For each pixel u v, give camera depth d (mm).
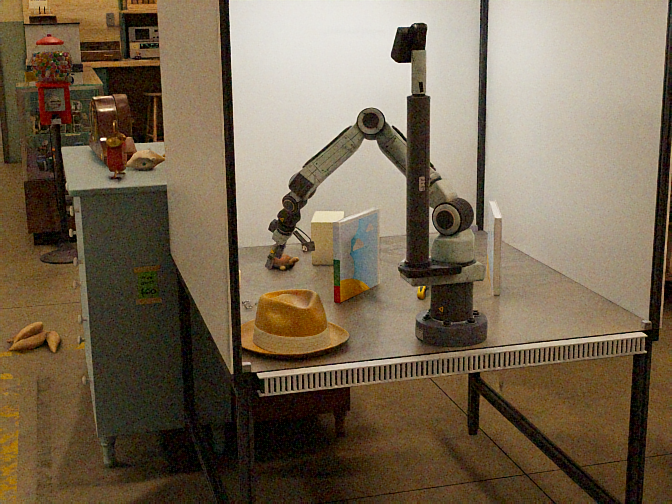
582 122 2890
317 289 2956
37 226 6499
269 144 3369
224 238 2271
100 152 3698
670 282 5570
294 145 3392
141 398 3504
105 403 3475
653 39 2525
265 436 3780
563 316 2697
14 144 9453
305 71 3345
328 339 2498
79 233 3687
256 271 3145
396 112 3455
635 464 2686
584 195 2911
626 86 2658
